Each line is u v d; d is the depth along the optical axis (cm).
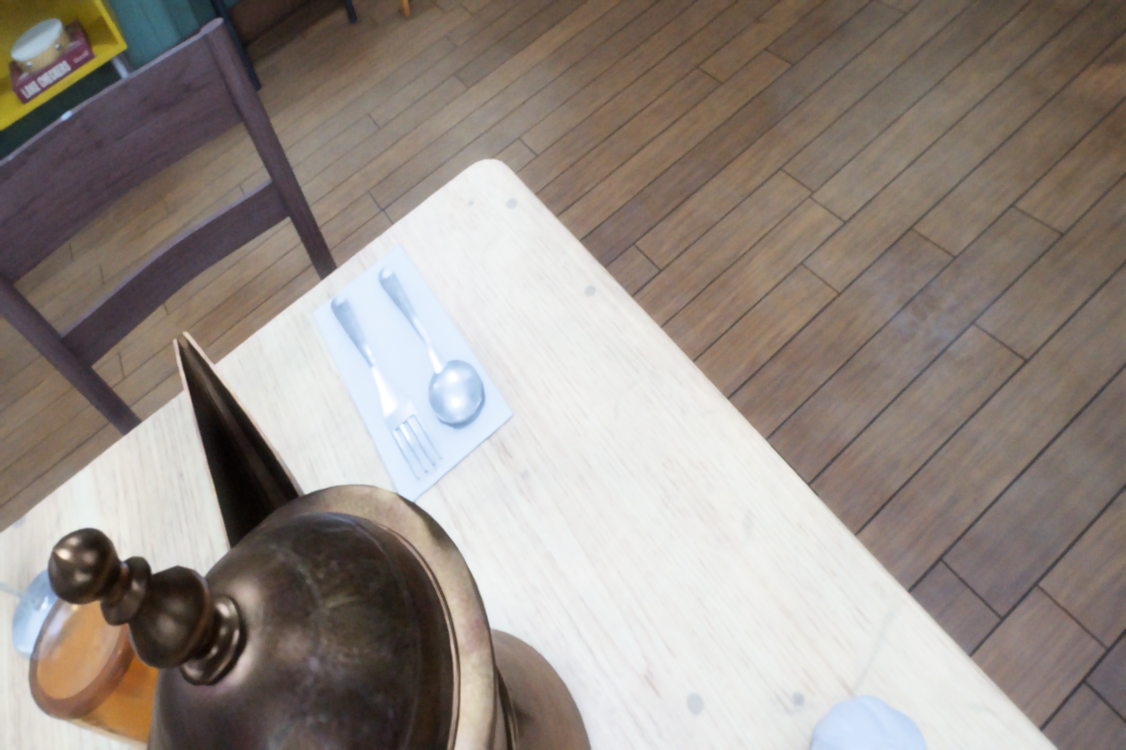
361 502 17.2
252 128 71.8
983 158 134.7
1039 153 131.8
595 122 171.7
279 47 239.1
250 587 11.6
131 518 46.2
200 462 47.2
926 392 113.0
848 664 30.6
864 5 168.1
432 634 13.8
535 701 26.0
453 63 203.4
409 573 14.4
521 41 200.0
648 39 184.3
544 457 40.3
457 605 15.1
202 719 10.7
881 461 109.1
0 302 66.1
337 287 52.8
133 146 68.1
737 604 33.2
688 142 159.1
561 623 35.0
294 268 173.0
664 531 36.0
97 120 64.8
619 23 191.8
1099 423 103.6
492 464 40.9
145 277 75.6
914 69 152.2
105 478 48.8
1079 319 112.7
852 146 145.3
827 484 109.4
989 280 120.6
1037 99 138.7
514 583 36.8
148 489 47.2
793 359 122.7
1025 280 118.8
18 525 48.7
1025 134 135.0
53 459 160.3
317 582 12.3
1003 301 117.8
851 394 116.3
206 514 44.7
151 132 68.1
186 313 175.4
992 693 28.7
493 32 206.6
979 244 124.9
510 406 42.8
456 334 46.7
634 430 39.6
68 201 67.1
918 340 118.2
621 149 163.9
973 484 103.6
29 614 43.0
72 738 38.9
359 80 212.7
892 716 26.2
